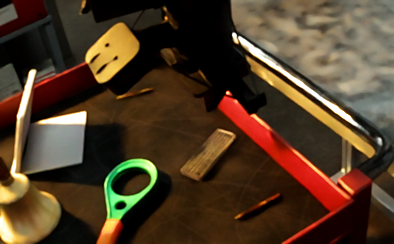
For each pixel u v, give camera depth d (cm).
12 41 243.0
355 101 57.7
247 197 51.2
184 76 45.3
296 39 71.1
